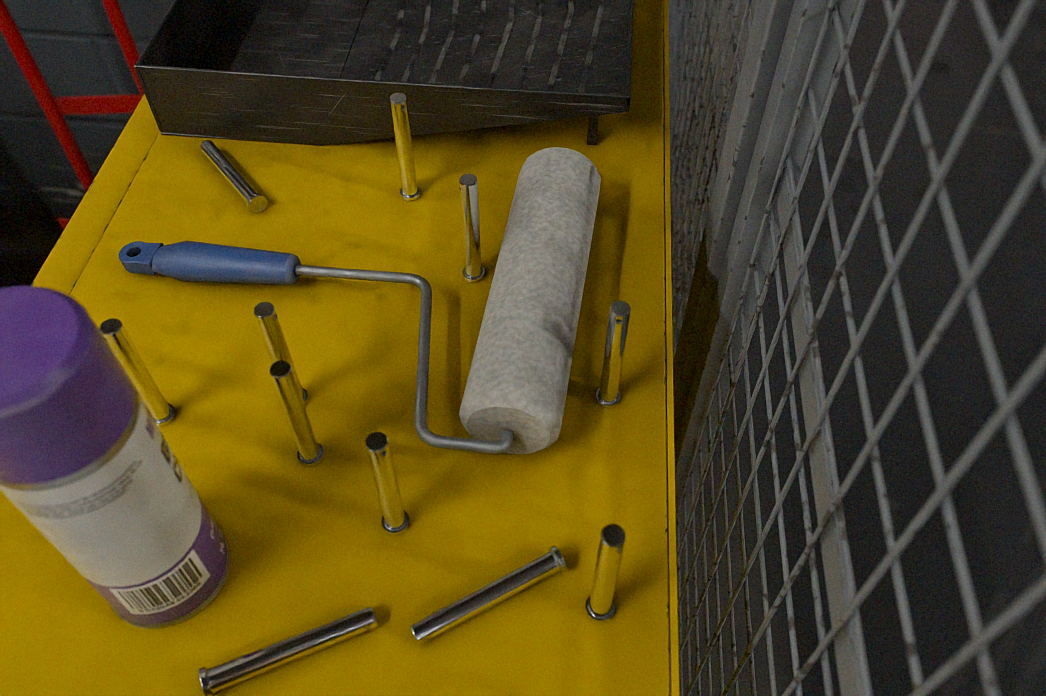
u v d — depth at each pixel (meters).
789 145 0.563
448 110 0.679
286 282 0.604
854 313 2.077
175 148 0.718
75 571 0.493
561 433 0.548
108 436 0.357
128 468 0.376
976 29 2.798
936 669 1.568
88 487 0.364
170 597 0.452
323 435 0.547
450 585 0.486
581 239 0.585
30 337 0.333
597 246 0.649
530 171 0.619
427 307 0.574
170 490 0.412
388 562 0.495
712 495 0.762
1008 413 0.259
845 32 0.507
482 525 0.509
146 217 0.668
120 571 0.418
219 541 0.480
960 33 2.786
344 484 0.526
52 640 0.469
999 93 2.595
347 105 0.685
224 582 0.487
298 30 0.818
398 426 0.551
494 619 0.474
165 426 0.551
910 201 2.315
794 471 0.485
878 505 1.766
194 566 0.452
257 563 0.495
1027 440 1.860
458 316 0.607
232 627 0.472
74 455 0.348
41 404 0.322
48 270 0.643
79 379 0.332
